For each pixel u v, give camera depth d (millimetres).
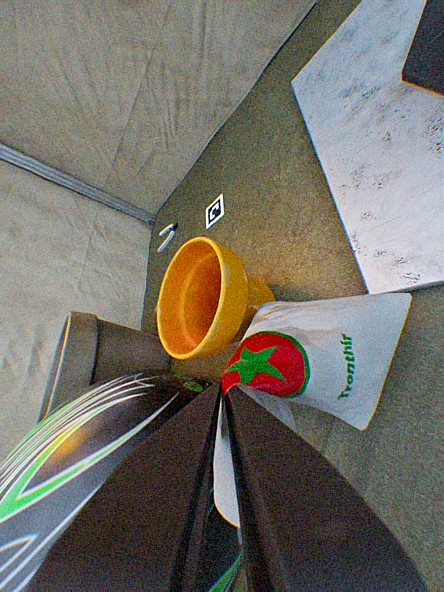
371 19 237
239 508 59
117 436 156
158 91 445
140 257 735
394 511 148
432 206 159
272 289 278
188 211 561
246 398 75
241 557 187
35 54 378
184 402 204
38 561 110
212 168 505
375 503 157
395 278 167
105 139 526
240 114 456
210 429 61
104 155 569
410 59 187
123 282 653
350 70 244
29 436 173
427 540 134
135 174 632
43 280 514
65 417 174
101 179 644
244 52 393
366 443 168
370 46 231
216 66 405
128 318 636
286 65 365
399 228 172
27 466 144
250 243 334
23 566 109
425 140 172
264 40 383
